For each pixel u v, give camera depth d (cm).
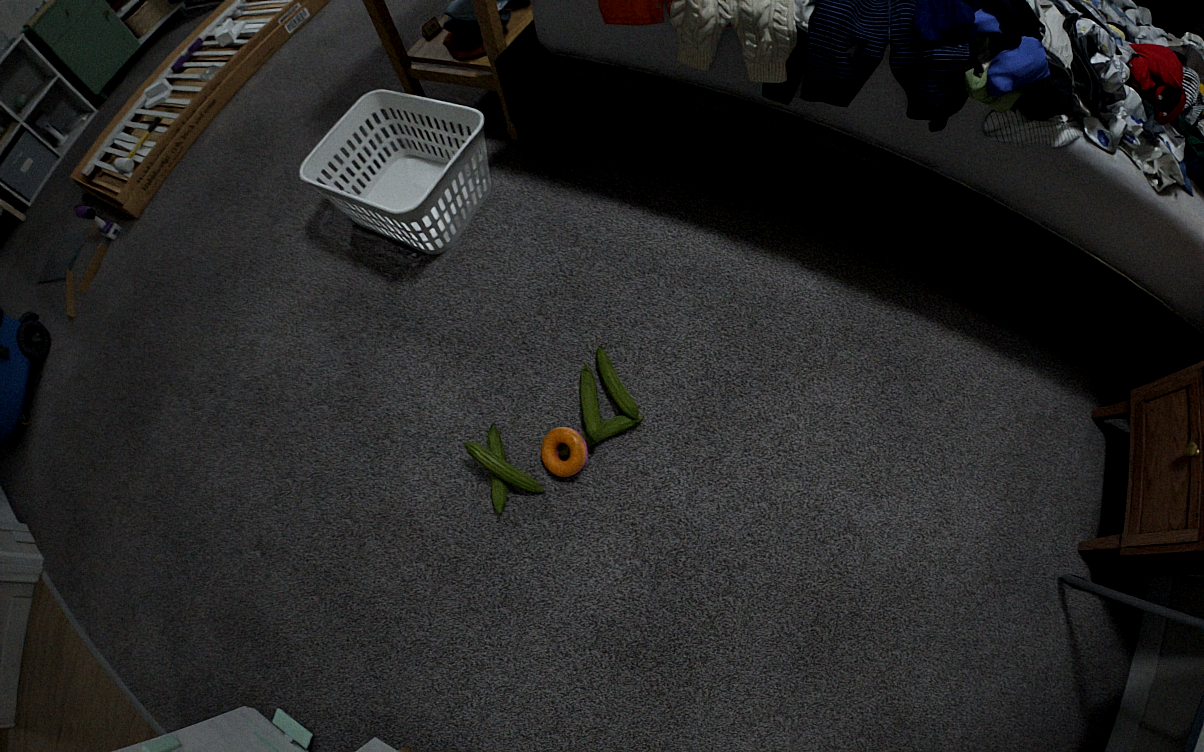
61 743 71.6
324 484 101.0
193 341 117.0
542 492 98.5
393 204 126.5
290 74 158.3
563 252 117.6
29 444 109.2
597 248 117.4
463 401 106.1
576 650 87.1
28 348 111.2
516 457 101.2
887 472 95.0
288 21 164.7
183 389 111.8
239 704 82.6
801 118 85.9
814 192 93.8
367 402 107.3
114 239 137.2
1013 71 52.0
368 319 114.8
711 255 115.1
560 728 81.5
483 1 87.4
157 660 85.4
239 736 67.7
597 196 123.0
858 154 80.6
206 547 96.3
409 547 95.6
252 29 164.2
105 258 134.6
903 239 92.5
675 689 83.3
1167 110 49.3
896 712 76.9
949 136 71.4
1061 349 101.0
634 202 121.7
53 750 69.9
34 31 117.9
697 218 119.0
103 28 157.5
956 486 92.3
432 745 80.5
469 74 113.7
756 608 87.8
